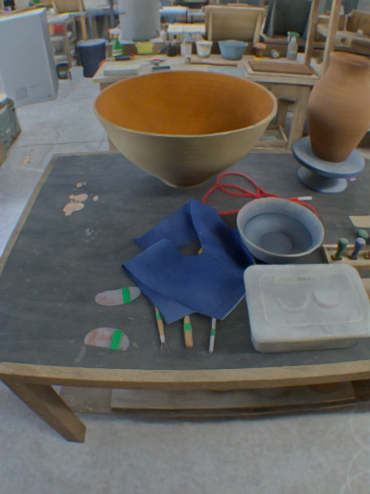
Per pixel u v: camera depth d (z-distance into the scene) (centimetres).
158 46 237.3
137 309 77.0
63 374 65.4
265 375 65.3
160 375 65.7
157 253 84.7
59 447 120.9
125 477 113.9
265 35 242.5
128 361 67.9
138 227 96.4
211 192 107.7
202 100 116.1
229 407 113.3
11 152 286.8
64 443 122.2
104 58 420.2
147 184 111.1
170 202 104.2
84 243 92.0
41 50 328.9
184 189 108.9
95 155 125.4
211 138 77.1
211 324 74.1
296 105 221.7
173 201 104.6
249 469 115.7
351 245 87.8
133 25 247.1
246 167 118.3
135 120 111.8
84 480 112.3
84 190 109.4
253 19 228.6
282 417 129.9
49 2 526.5
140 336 72.1
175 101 116.9
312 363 66.8
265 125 85.1
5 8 520.2
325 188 107.8
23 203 231.7
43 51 330.4
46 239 93.3
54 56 404.6
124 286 81.6
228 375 65.5
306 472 113.3
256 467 116.1
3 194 240.5
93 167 119.3
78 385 67.1
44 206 104.0
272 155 124.5
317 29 206.9
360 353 67.7
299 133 234.4
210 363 67.6
